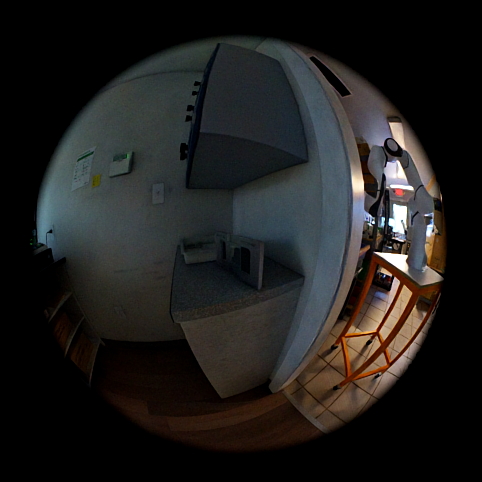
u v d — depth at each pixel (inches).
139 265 24.57
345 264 8.59
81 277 15.94
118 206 19.71
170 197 24.80
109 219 19.15
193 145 8.12
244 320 11.08
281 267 15.73
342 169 6.99
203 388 19.19
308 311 11.93
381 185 12.89
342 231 8.25
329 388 13.40
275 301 12.18
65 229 11.16
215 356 10.95
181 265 16.38
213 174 16.75
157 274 26.89
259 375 17.55
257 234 22.15
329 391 12.38
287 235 15.48
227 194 29.91
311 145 9.44
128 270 23.42
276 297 12.08
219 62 3.47
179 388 17.40
